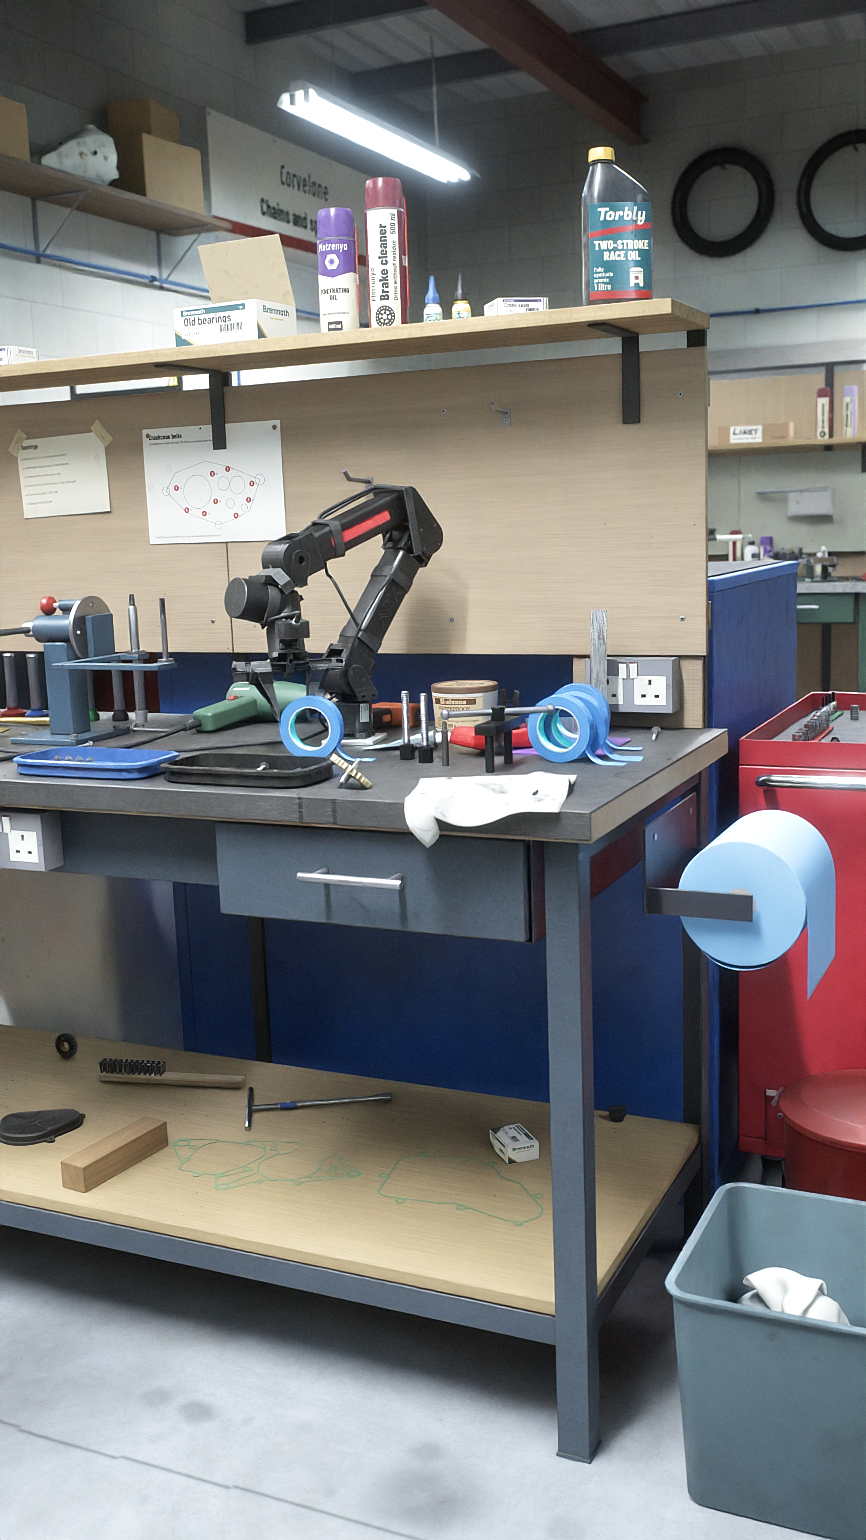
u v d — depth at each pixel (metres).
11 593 2.907
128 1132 2.425
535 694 2.605
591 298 2.188
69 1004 3.105
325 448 2.557
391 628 2.564
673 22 8.084
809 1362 1.745
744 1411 1.797
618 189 2.159
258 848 1.977
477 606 2.488
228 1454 1.997
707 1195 2.491
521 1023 2.733
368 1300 2.061
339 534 2.263
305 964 2.916
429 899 1.879
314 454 2.568
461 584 2.493
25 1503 1.912
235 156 7.773
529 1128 2.490
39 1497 1.923
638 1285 2.393
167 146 6.742
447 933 1.876
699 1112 2.483
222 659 2.872
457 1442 2.004
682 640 2.347
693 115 9.084
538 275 9.677
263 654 2.830
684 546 2.319
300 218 8.406
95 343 6.792
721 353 9.263
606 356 2.319
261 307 2.413
